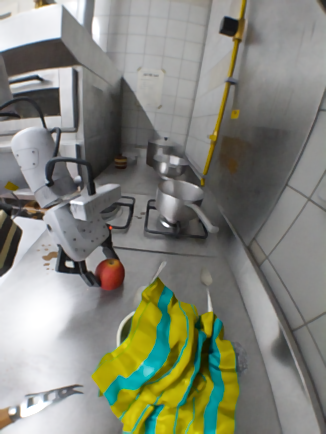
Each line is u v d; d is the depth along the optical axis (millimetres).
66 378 160
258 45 264
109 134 964
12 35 238
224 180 507
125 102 1060
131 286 317
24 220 536
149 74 926
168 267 373
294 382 127
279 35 187
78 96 508
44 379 150
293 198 228
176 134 1208
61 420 113
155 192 729
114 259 299
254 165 341
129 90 1003
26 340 188
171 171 814
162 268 365
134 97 1036
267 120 283
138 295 301
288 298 208
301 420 87
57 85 447
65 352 191
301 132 196
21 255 401
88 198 184
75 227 235
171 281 340
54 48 422
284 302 214
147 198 654
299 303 183
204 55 783
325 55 113
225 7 406
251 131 350
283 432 96
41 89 449
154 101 1051
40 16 220
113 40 766
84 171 715
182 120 1135
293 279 206
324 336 126
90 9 496
